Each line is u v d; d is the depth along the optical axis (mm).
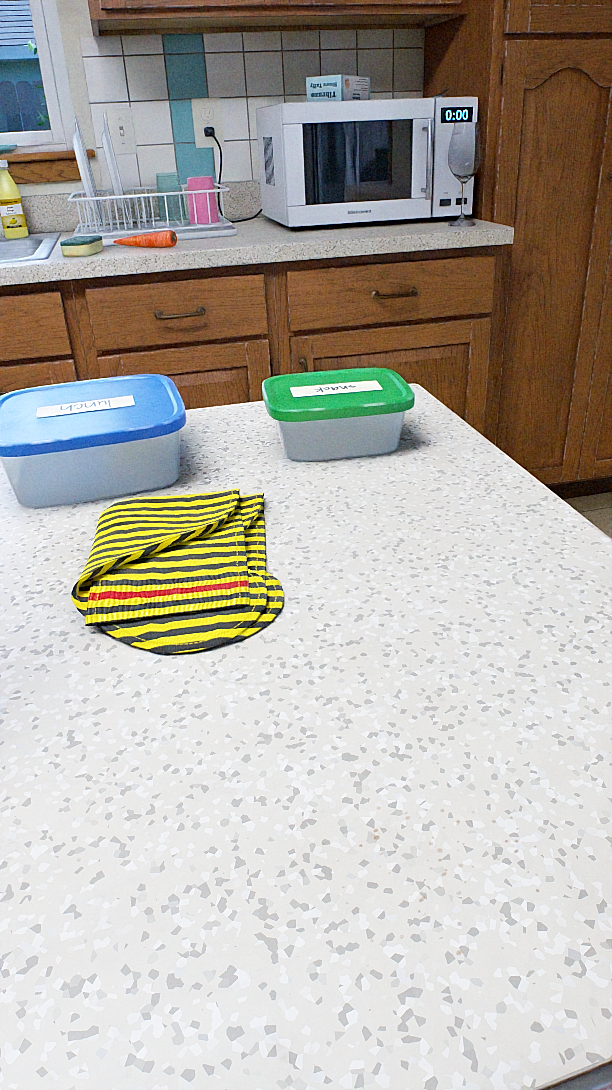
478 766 292
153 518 466
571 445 2295
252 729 315
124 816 277
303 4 1709
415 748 302
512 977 218
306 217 1815
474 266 1815
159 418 515
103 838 269
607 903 238
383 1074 197
